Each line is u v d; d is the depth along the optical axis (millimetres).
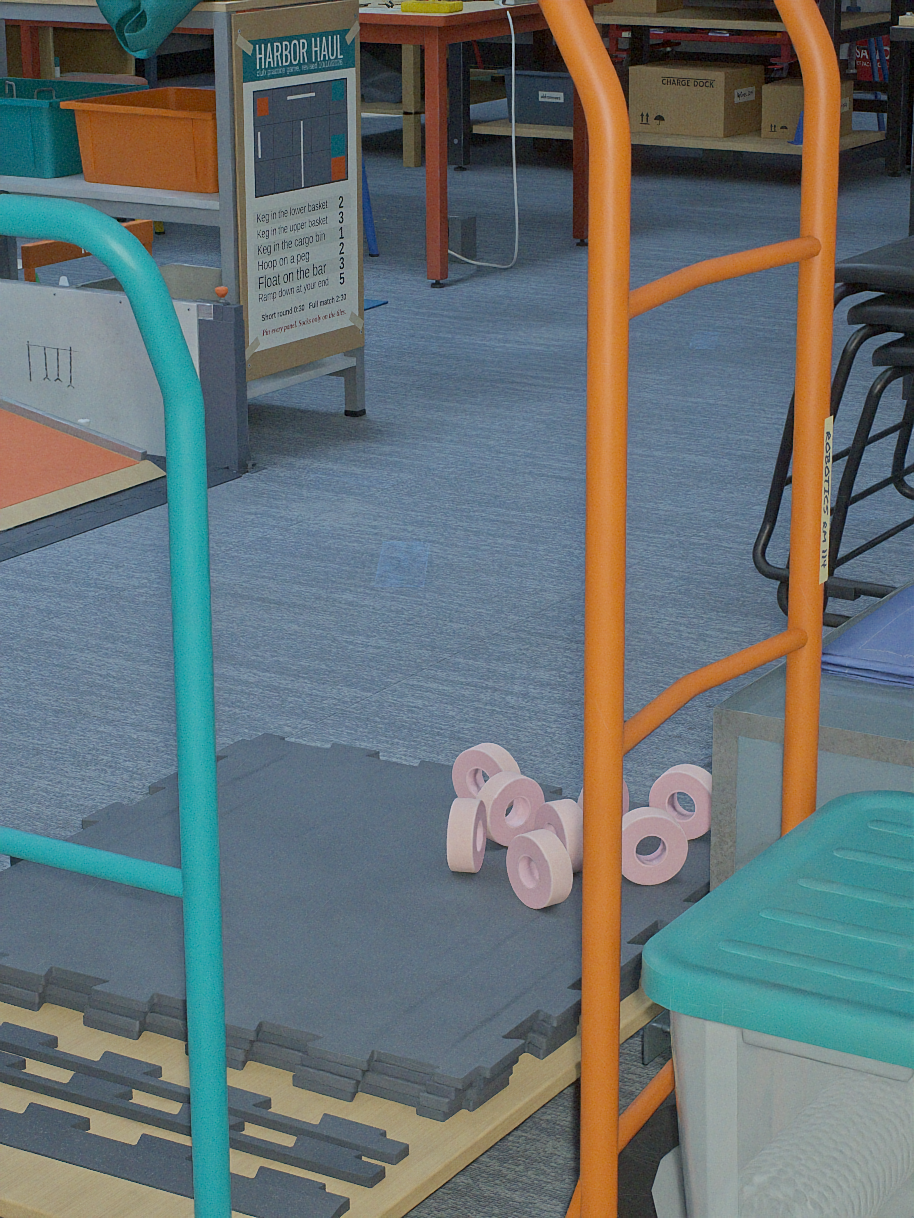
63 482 4755
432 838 2674
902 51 8500
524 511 4697
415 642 3984
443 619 4093
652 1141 2204
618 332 1647
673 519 4638
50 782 3435
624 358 1656
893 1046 1637
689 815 2672
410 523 4626
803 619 1965
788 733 1995
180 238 7560
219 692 3771
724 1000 1690
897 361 3731
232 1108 2199
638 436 5229
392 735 3595
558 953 2409
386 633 4027
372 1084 2235
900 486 4278
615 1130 1804
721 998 1690
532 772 3456
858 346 3737
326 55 5119
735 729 2190
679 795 3374
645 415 5402
